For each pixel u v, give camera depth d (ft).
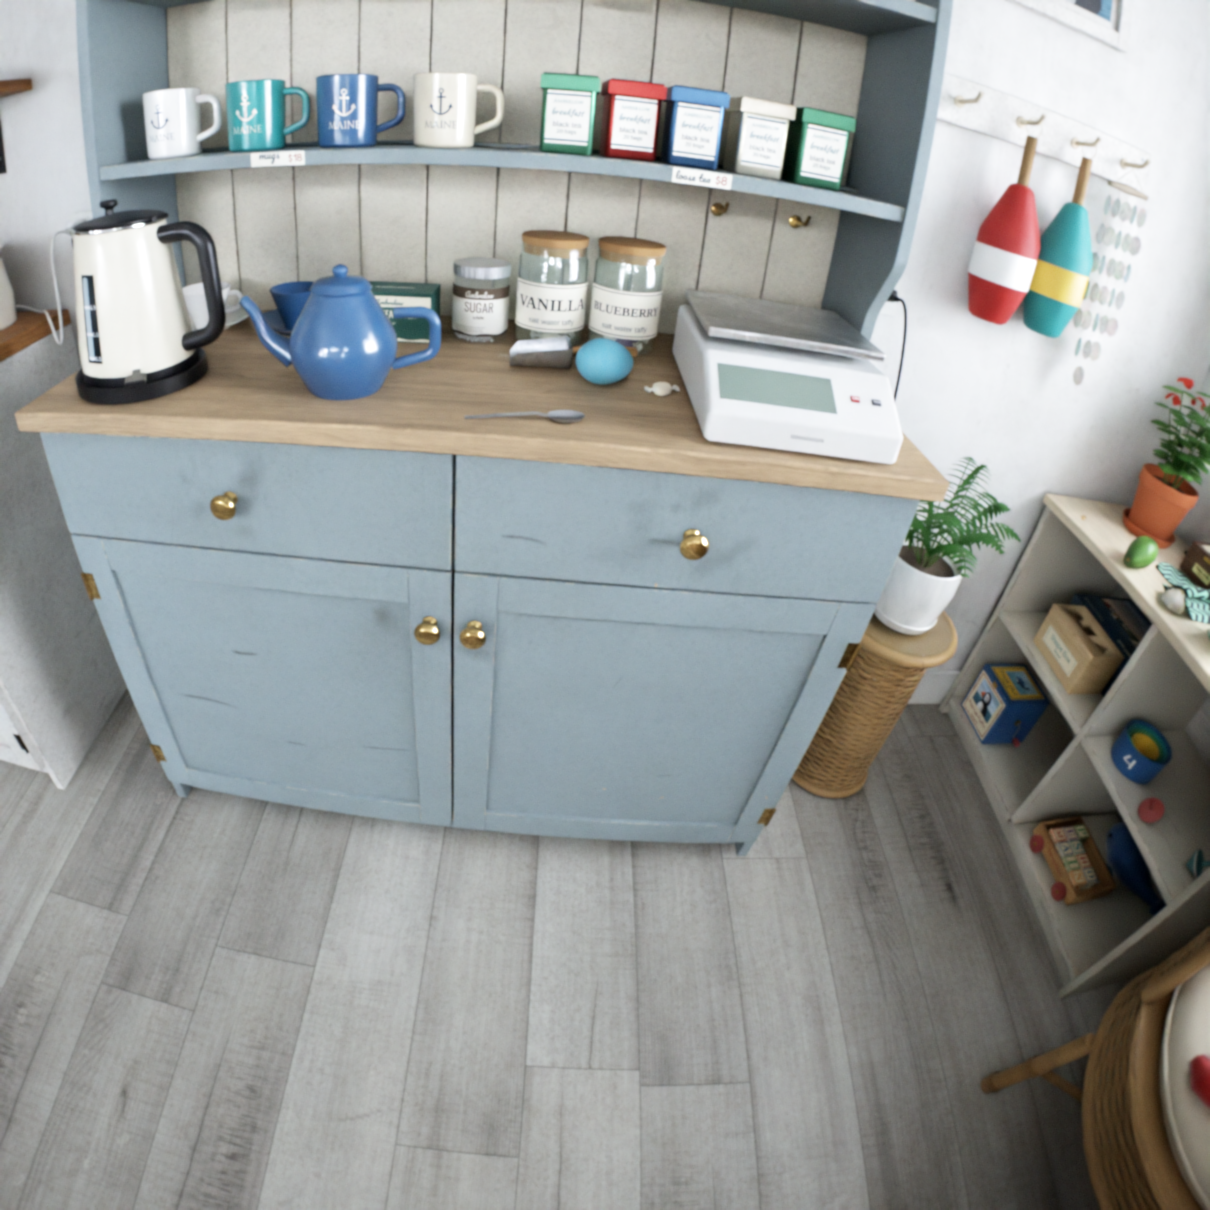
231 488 2.610
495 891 3.699
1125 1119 1.428
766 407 2.322
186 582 2.943
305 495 2.600
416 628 2.815
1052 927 3.081
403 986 3.170
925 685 4.889
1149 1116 1.358
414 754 3.465
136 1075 2.535
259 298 3.601
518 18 2.720
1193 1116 1.180
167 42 2.808
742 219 3.167
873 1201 2.063
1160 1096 1.395
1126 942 2.435
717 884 3.745
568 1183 2.317
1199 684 2.955
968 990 2.975
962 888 3.572
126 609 3.070
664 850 3.958
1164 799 2.750
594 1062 2.849
